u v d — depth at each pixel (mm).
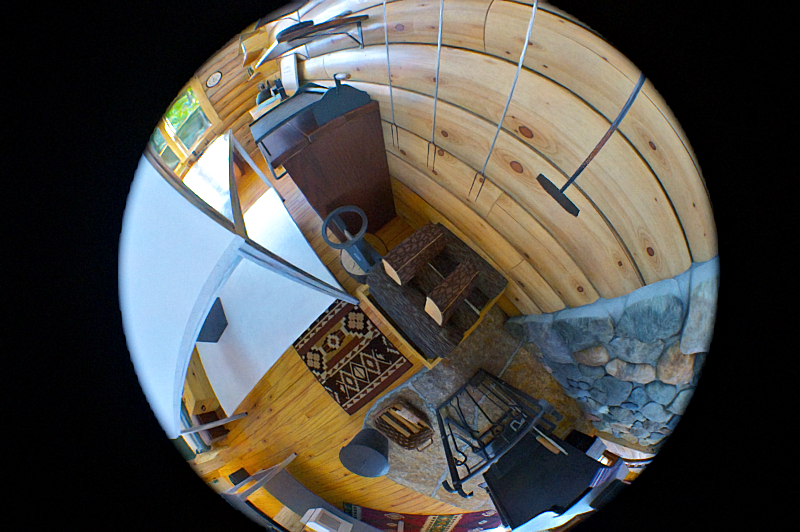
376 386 950
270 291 878
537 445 455
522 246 558
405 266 621
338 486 647
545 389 886
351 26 159
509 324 906
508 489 326
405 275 630
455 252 757
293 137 414
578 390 653
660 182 84
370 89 456
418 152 606
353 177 716
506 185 444
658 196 101
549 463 330
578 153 215
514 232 543
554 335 581
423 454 774
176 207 79
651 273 182
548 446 400
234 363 724
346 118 453
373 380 961
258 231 997
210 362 688
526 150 321
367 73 377
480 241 738
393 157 771
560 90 144
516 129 293
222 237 194
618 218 222
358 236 654
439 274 784
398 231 1239
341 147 547
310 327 1040
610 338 328
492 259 808
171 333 114
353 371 973
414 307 622
